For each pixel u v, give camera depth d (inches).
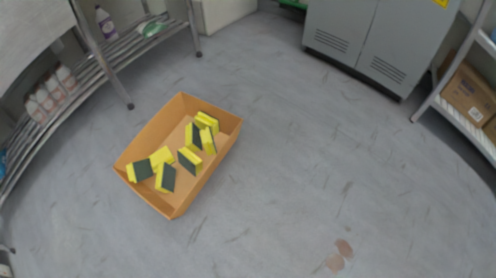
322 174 27.90
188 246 23.09
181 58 43.96
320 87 37.34
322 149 30.09
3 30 8.07
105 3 34.14
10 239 18.58
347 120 32.94
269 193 26.79
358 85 37.81
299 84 37.81
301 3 45.62
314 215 24.81
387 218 23.42
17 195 24.81
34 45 13.66
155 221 24.79
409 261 19.22
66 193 26.36
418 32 21.46
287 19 53.82
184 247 23.00
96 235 22.99
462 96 21.92
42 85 22.81
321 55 41.62
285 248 22.73
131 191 27.11
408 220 22.69
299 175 28.01
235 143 31.16
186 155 27.11
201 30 48.19
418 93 37.12
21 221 21.74
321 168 28.41
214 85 38.23
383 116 33.32
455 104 24.11
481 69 21.36
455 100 23.68
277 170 28.56
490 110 17.31
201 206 26.03
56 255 19.91
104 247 22.13
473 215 19.90
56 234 22.00
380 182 26.52
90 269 19.89
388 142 30.23
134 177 23.78
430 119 32.81
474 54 21.25
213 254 22.57
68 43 31.99
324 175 27.80
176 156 30.15
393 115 33.44
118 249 22.22
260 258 22.20
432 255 18.67
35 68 26.98
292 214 25.09
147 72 42.04
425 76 36.29
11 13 7.95
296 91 36.78
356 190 26.22
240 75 39.55
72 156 30.54
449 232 19.85
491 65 18.12
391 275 18.73
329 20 32.22
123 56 31.80
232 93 36.87
